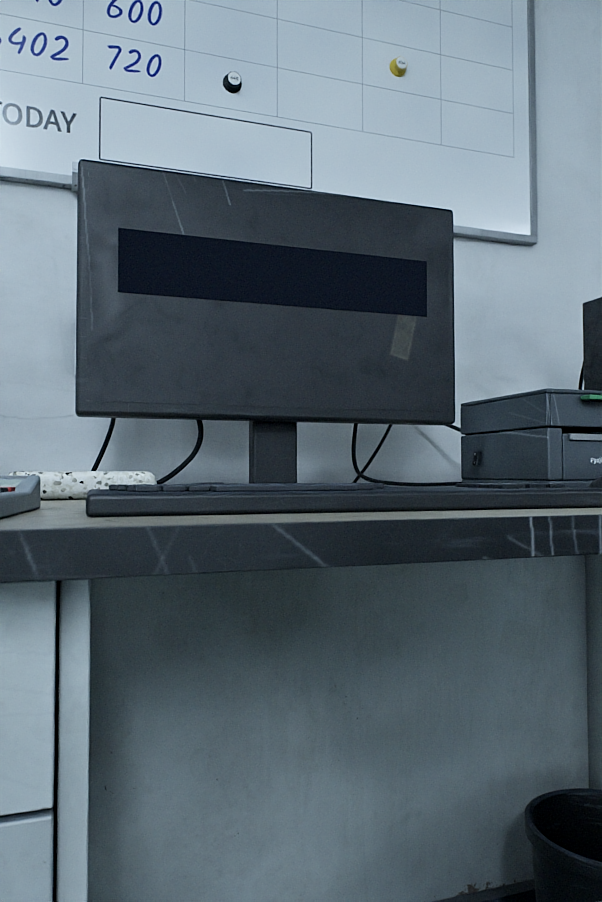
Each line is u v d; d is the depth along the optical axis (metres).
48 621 0.405
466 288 1.296
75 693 0.419
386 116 1.238
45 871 0.399
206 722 1.052
